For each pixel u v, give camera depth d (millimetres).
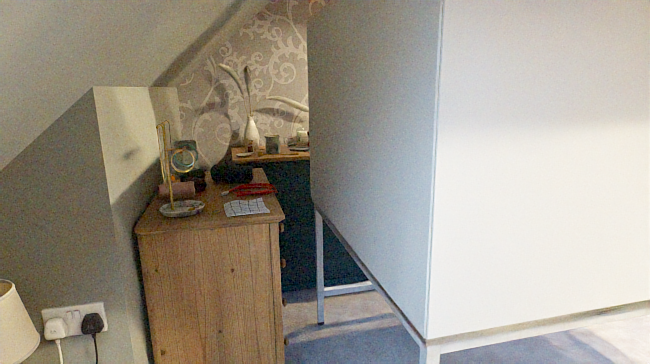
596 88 876
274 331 1346
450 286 903
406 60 908
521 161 872
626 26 859
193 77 2633
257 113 2787
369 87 1152
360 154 1276
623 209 977
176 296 1234
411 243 953
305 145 2801
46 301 1029
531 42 812
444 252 878
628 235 1001
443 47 769
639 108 918
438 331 924
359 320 2329
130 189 1225
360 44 1200
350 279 2670
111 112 1083
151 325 1236
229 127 2762
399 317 1100
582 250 975
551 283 975
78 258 1024
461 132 820
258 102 2658
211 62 2639
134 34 854
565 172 908
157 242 1183
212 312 1275
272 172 2379
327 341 2142
